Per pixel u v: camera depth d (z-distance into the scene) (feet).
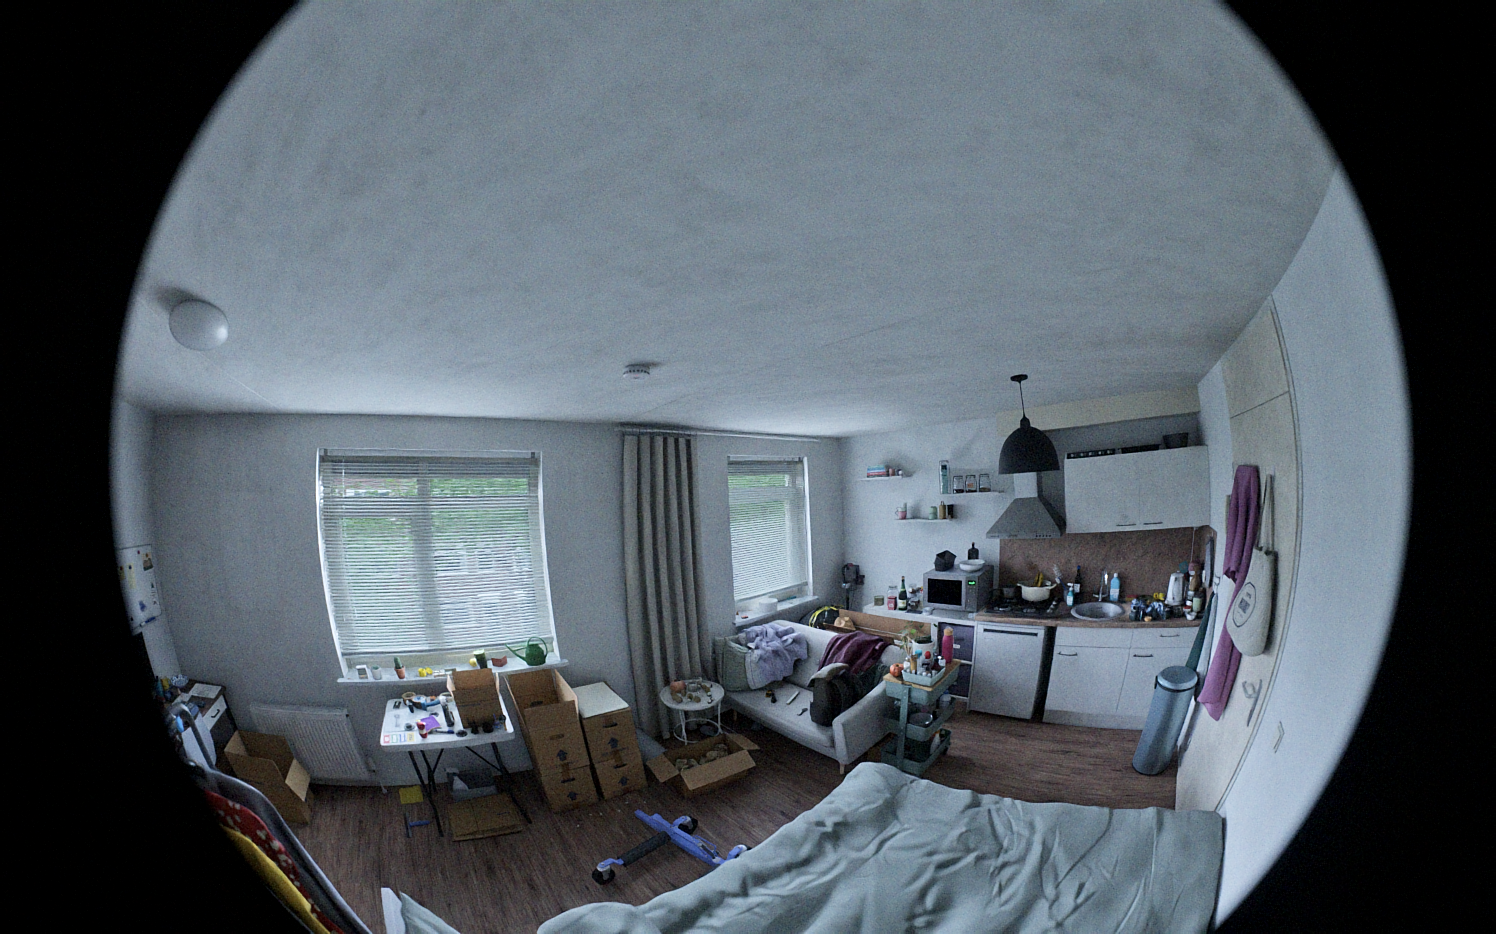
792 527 13.613
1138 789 3.558
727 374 5.858
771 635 10.388
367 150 0.883
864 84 1.197
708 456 11.045
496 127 1.159
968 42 0.852
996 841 2.730
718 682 9.960
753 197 2.054
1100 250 2.141
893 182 1.880
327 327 2.238
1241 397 3.002
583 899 3.308
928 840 3.082
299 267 1.327
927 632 9.815
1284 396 1.669
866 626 11.298
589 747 6.216
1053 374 5.866
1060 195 1.686
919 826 3.382
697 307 3.554
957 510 11.414
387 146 0.939
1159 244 1.787
